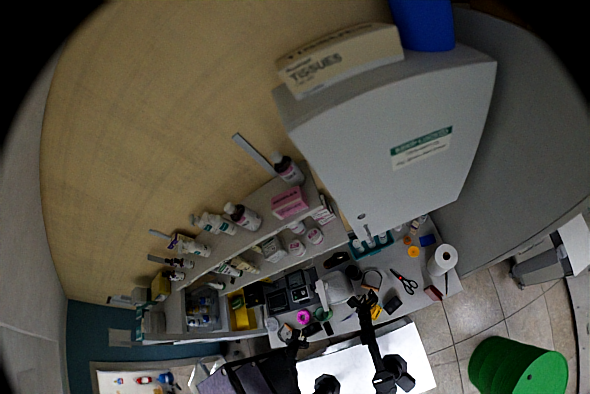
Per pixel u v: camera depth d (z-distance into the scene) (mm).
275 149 531
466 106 202
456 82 160
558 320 663
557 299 728
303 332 1123
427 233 992
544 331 763
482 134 287
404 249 1045
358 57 187
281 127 461
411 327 991
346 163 335
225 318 1127
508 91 126
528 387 392
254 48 236
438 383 1300
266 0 132
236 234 644
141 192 481
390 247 1092
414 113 233
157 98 255
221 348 2699
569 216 106
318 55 185
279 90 324
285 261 879
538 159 145
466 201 541
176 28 127
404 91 194
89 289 910
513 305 1082
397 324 1572
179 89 263
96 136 230
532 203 211
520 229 284
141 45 119
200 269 715
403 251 1046
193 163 479
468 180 468
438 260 728
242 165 553
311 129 251
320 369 1191
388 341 1037
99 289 971
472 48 112
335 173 356
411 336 975
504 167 266
